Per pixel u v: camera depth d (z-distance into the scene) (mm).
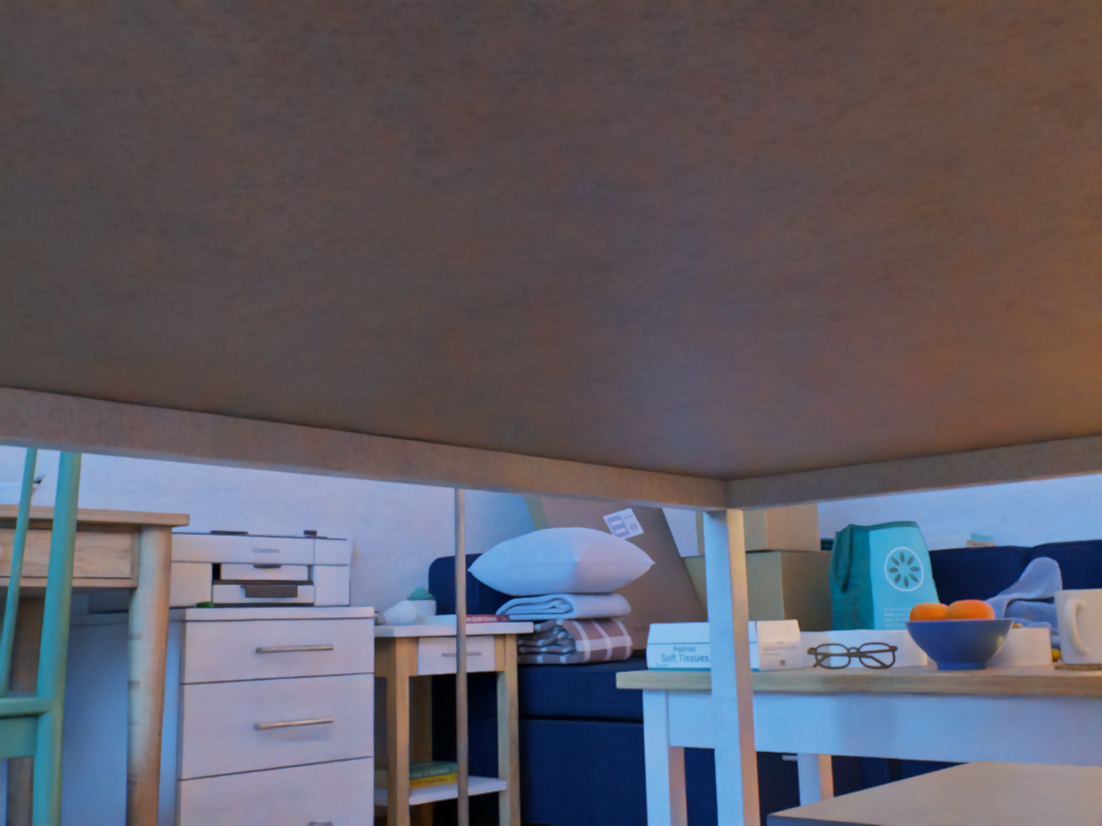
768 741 1744
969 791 888
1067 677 1429
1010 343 805
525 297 658
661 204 519
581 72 394
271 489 3006
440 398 936
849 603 3344
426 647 2735
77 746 2439
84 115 415
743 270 620
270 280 613
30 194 486
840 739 1666
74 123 421
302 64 382
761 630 1793
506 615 2974
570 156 463
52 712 1535
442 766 2850
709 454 1290
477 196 503
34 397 859
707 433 1147
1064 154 476
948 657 1618
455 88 402
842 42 378
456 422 1046
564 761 2868
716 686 1501
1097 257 616
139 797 2041
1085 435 1232
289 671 2353
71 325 689
